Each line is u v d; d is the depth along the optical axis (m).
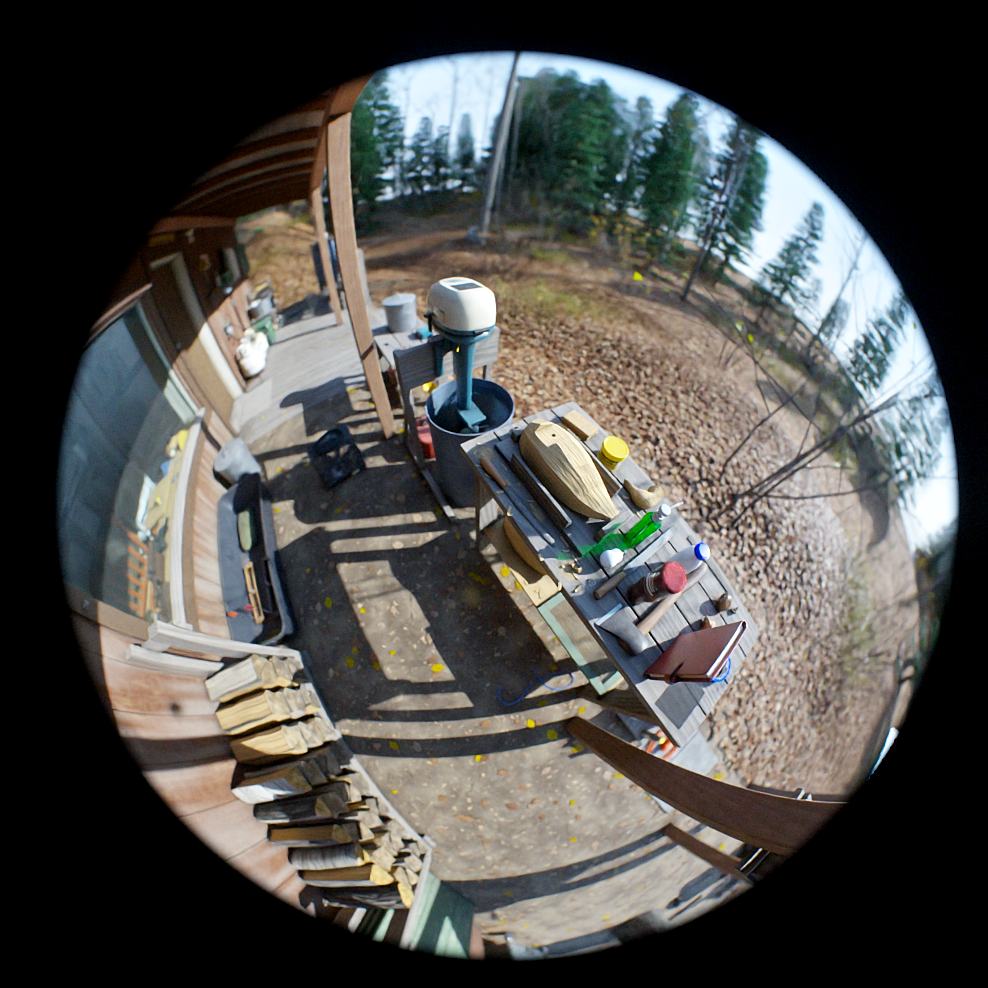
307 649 1.104
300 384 2.105
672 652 0.523
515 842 0.682
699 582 0.660
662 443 2.390
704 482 2.179
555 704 1.129
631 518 0.727
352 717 0.975
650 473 2.138
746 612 0.616
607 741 0.719
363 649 1.166
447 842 0.651
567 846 0.659
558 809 0.811
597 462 0.751
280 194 1.016
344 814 0.477
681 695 0.502
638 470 0.832
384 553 1.431
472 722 1.056
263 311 2.396
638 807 0.781
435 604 1.332
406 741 0.962
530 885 0.468
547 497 0.682
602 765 0.952
